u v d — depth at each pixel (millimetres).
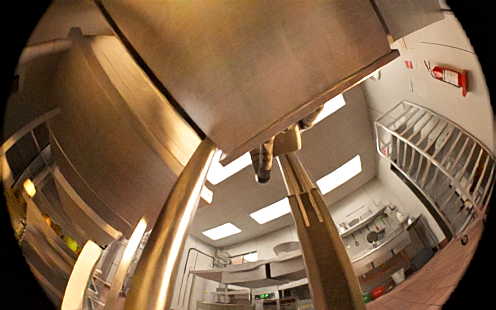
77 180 364
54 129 230
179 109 268
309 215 468
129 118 263
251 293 2240
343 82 221
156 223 120
